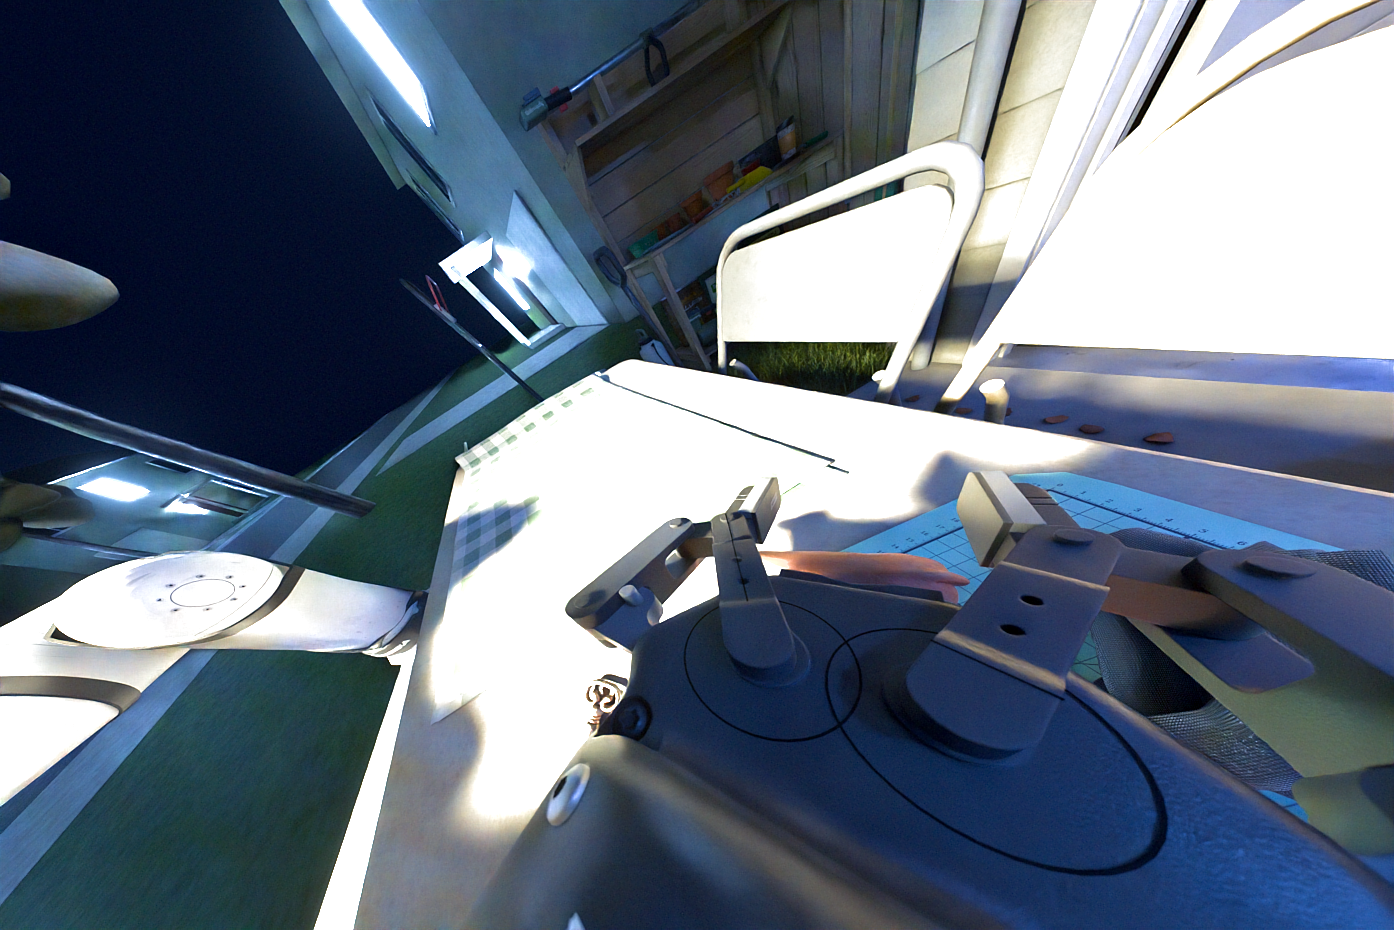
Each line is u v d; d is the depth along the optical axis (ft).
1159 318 0.788
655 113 4.661
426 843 0.620
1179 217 0.708
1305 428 2.000
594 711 0.620
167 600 0.748
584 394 2.242
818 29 4.142
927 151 0.972
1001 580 0.170
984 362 1.132
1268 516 0.415
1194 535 0.428
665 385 1.712
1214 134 0.638
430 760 0.748
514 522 1.379
